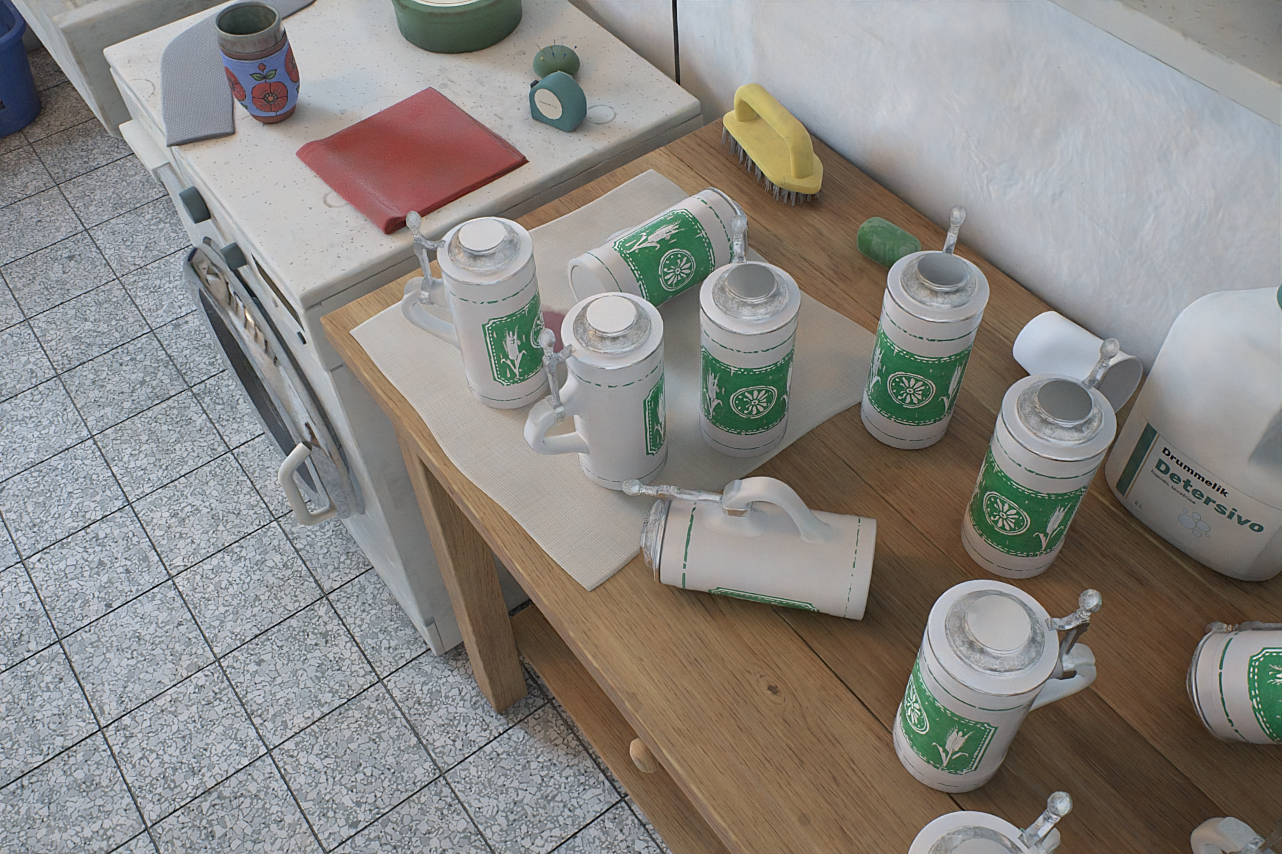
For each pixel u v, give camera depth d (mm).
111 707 1847
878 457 1045
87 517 2084
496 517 1017
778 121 1228
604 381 912
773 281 926
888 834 832
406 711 1827
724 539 902
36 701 1858
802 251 1219
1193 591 949
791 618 945
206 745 1802
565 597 964
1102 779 852
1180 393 881
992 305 1161
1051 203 1106
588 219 1261
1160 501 955
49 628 1942
